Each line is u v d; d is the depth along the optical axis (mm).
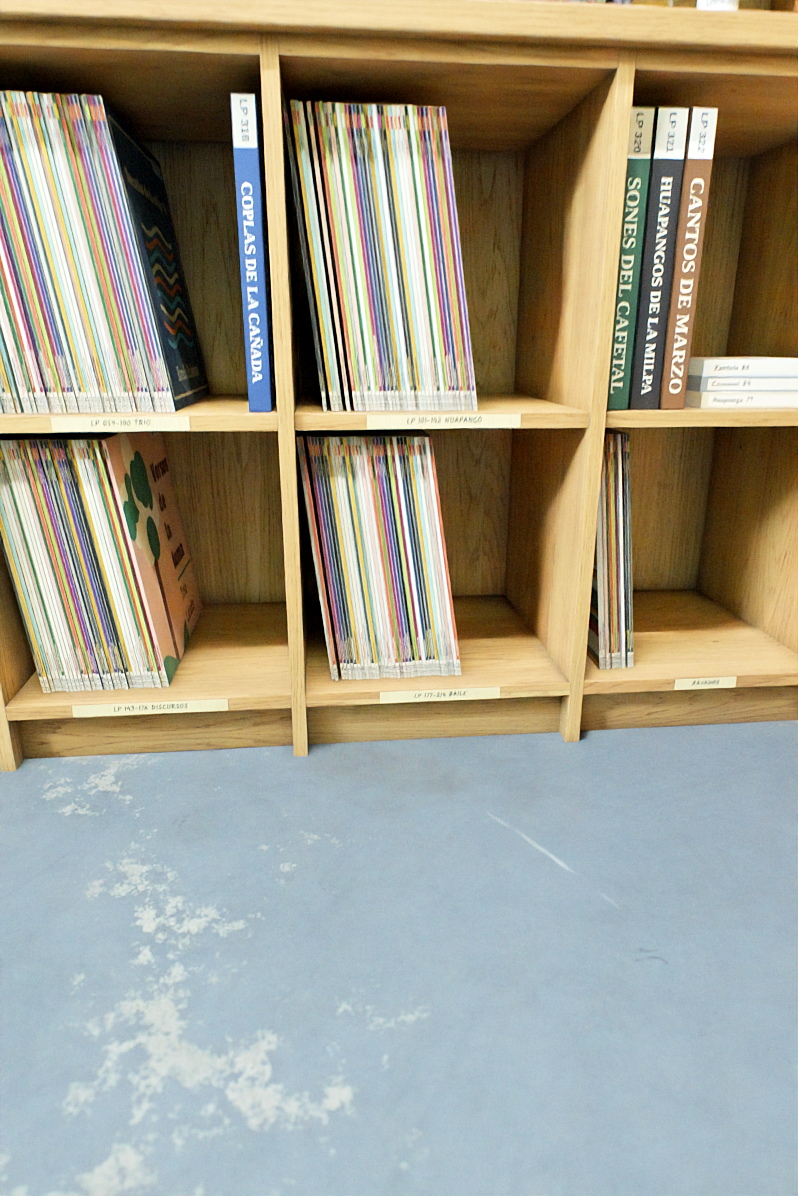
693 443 1312
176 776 955
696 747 1027
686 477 1330
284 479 887
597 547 992
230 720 1007
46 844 826
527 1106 544
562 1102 547
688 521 1356
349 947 686
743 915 726
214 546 1280
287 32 749
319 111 809
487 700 1038
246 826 857
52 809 887
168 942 692
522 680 1015
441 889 759
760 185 1157
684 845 827
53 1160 508
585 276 906
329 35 756
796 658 1088
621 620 1028
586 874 781
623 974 658
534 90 862
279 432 870
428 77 820
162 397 880
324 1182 495
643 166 854
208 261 1145
